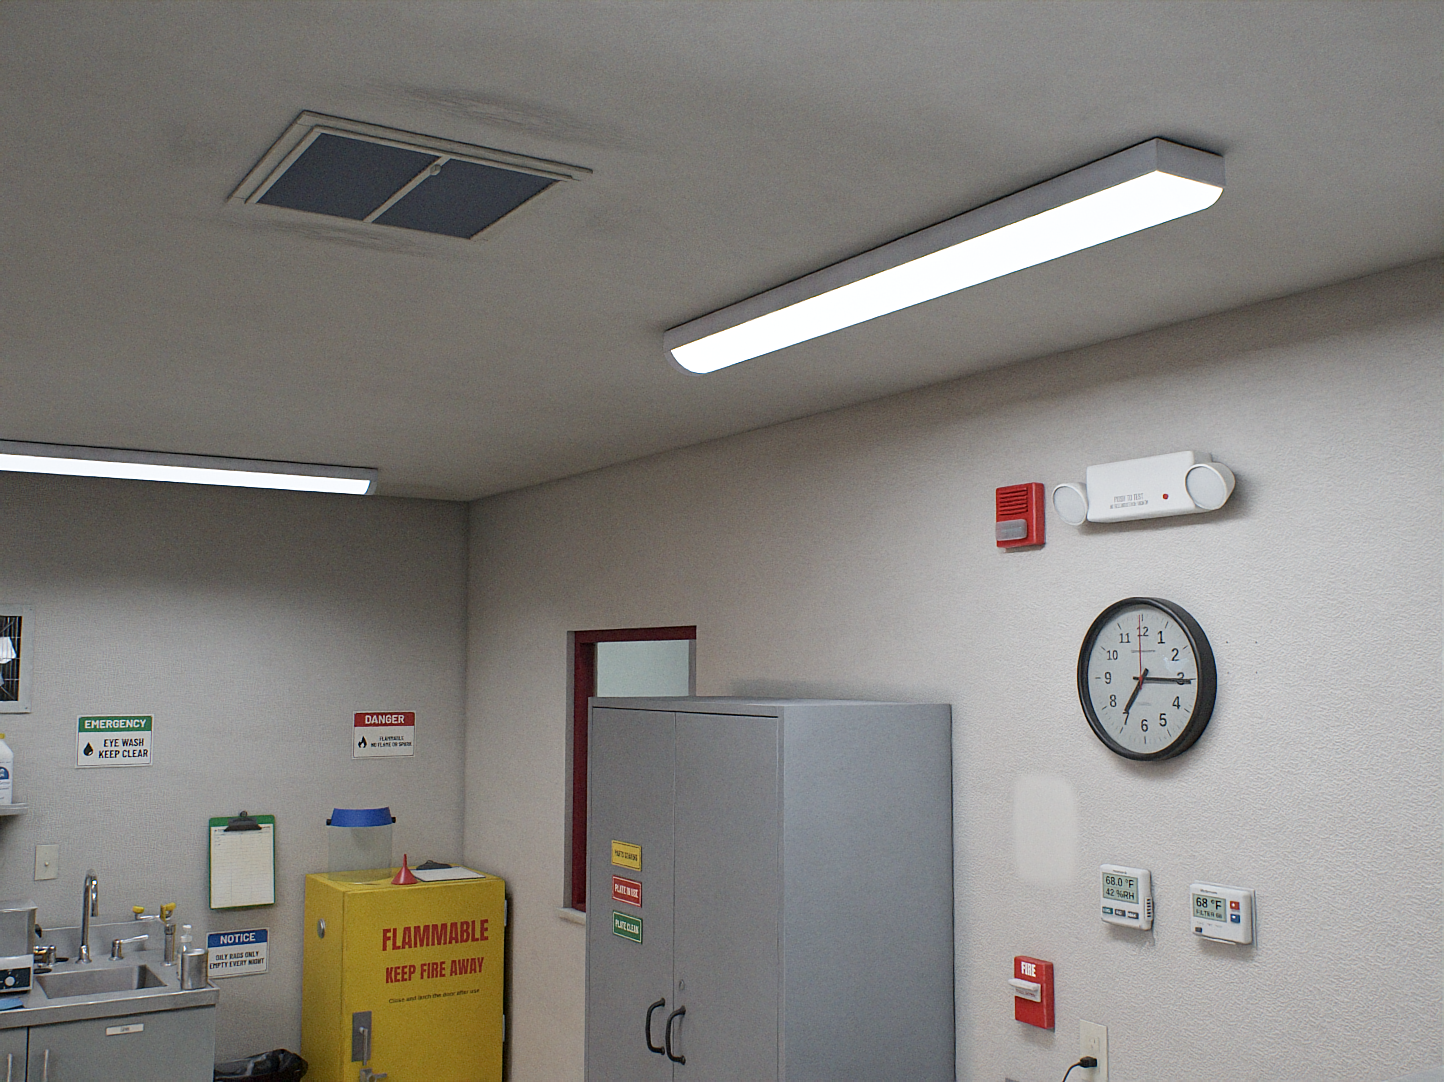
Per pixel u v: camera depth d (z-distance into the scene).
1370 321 2.377
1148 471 2.686
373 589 5.472
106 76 1.593
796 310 2.416
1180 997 2.639
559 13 1.436
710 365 2.732
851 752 3.050
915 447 3.362
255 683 5.215
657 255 2.280
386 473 4.874
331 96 1.647
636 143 1.792
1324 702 2.416
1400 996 2.276
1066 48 1.513
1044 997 2.892
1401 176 1.903
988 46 1.509
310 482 4.640
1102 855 2.815
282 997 5.187
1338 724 2.391
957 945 3.157
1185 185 1.784
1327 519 2.427
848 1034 2.994
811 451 3.719
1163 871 2.686
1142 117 1.702
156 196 2.001
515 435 4.063
